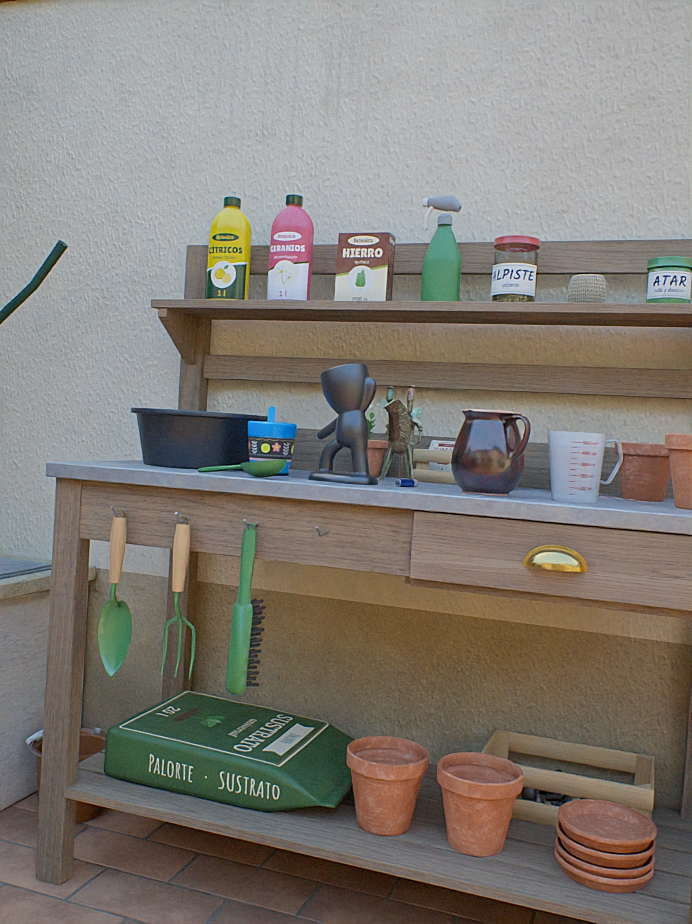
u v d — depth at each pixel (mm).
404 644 2079
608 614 1922
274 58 2173
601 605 1422
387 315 1938
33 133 2418
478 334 2011
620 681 1915
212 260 2071
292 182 2161
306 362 2100
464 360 2023
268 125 2181
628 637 1909
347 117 2111
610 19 1906
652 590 1380
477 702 2022
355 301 1882
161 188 2285
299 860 1948
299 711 2171
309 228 2003
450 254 1888
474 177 2010
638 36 1887
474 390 2016
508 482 1530
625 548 1393
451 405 2034
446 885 1513
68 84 2378
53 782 1781
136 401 2318
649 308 1683
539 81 1958
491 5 1992
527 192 1970
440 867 1544
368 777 1632
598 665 1930
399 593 2081
